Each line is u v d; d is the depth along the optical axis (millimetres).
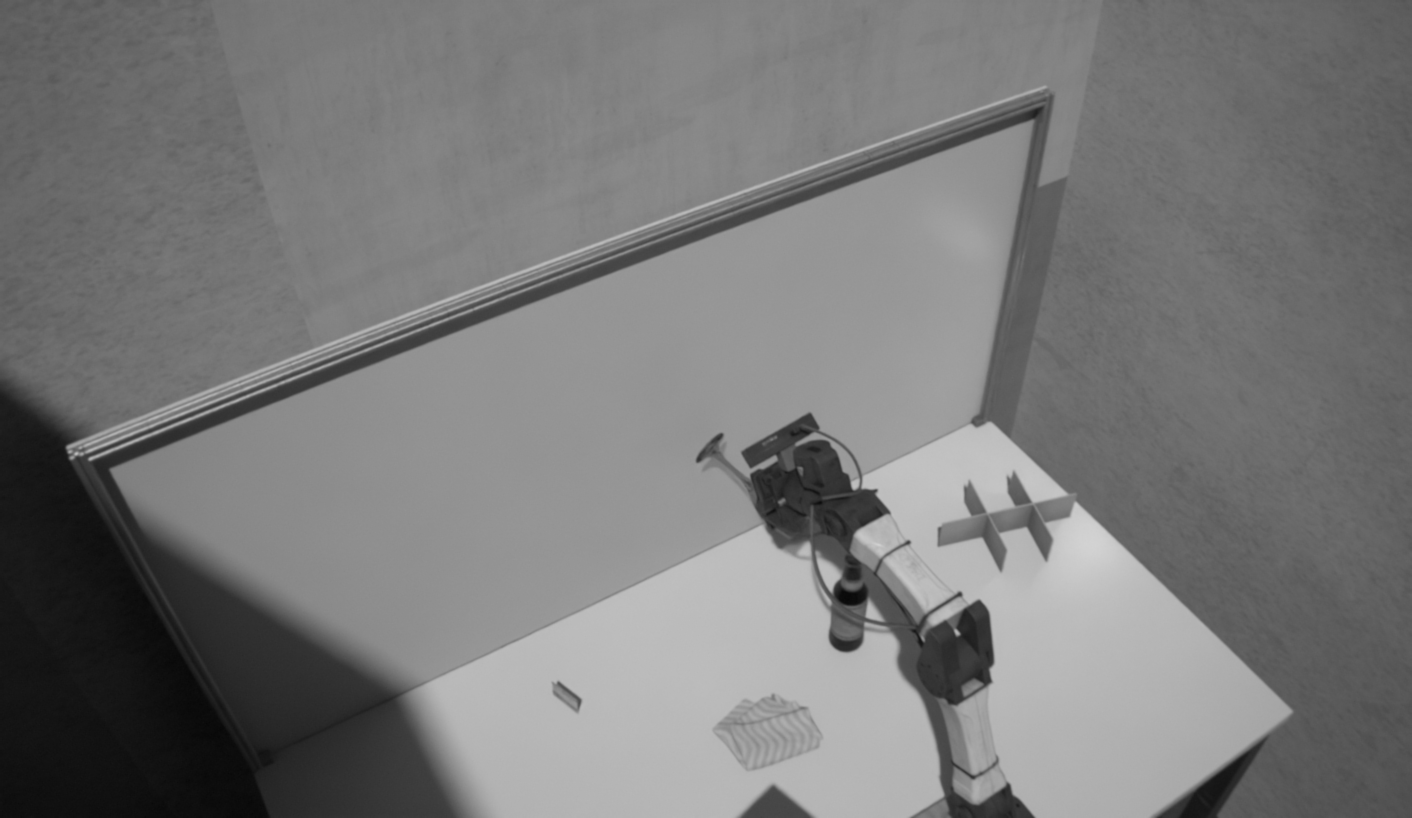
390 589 1874
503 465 1838
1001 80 2065
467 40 1491
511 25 1510
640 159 1759
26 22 1185
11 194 1289
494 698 2046
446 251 1677
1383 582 1995
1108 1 2061
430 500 1800
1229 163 1967
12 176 1278
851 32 1818
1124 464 2526
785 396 2104
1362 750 2178
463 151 1591
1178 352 2255
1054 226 2424
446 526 1854
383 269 1639
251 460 1573
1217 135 1966
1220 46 1885
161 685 1893
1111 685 2038
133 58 1275
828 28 1789
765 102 1817
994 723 1993
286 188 1483
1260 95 1853
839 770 1939
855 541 1694
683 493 2122
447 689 2059
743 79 1766
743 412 2069
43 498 1558
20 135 1255
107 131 1310
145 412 1569
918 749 1963
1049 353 2613
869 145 1994
